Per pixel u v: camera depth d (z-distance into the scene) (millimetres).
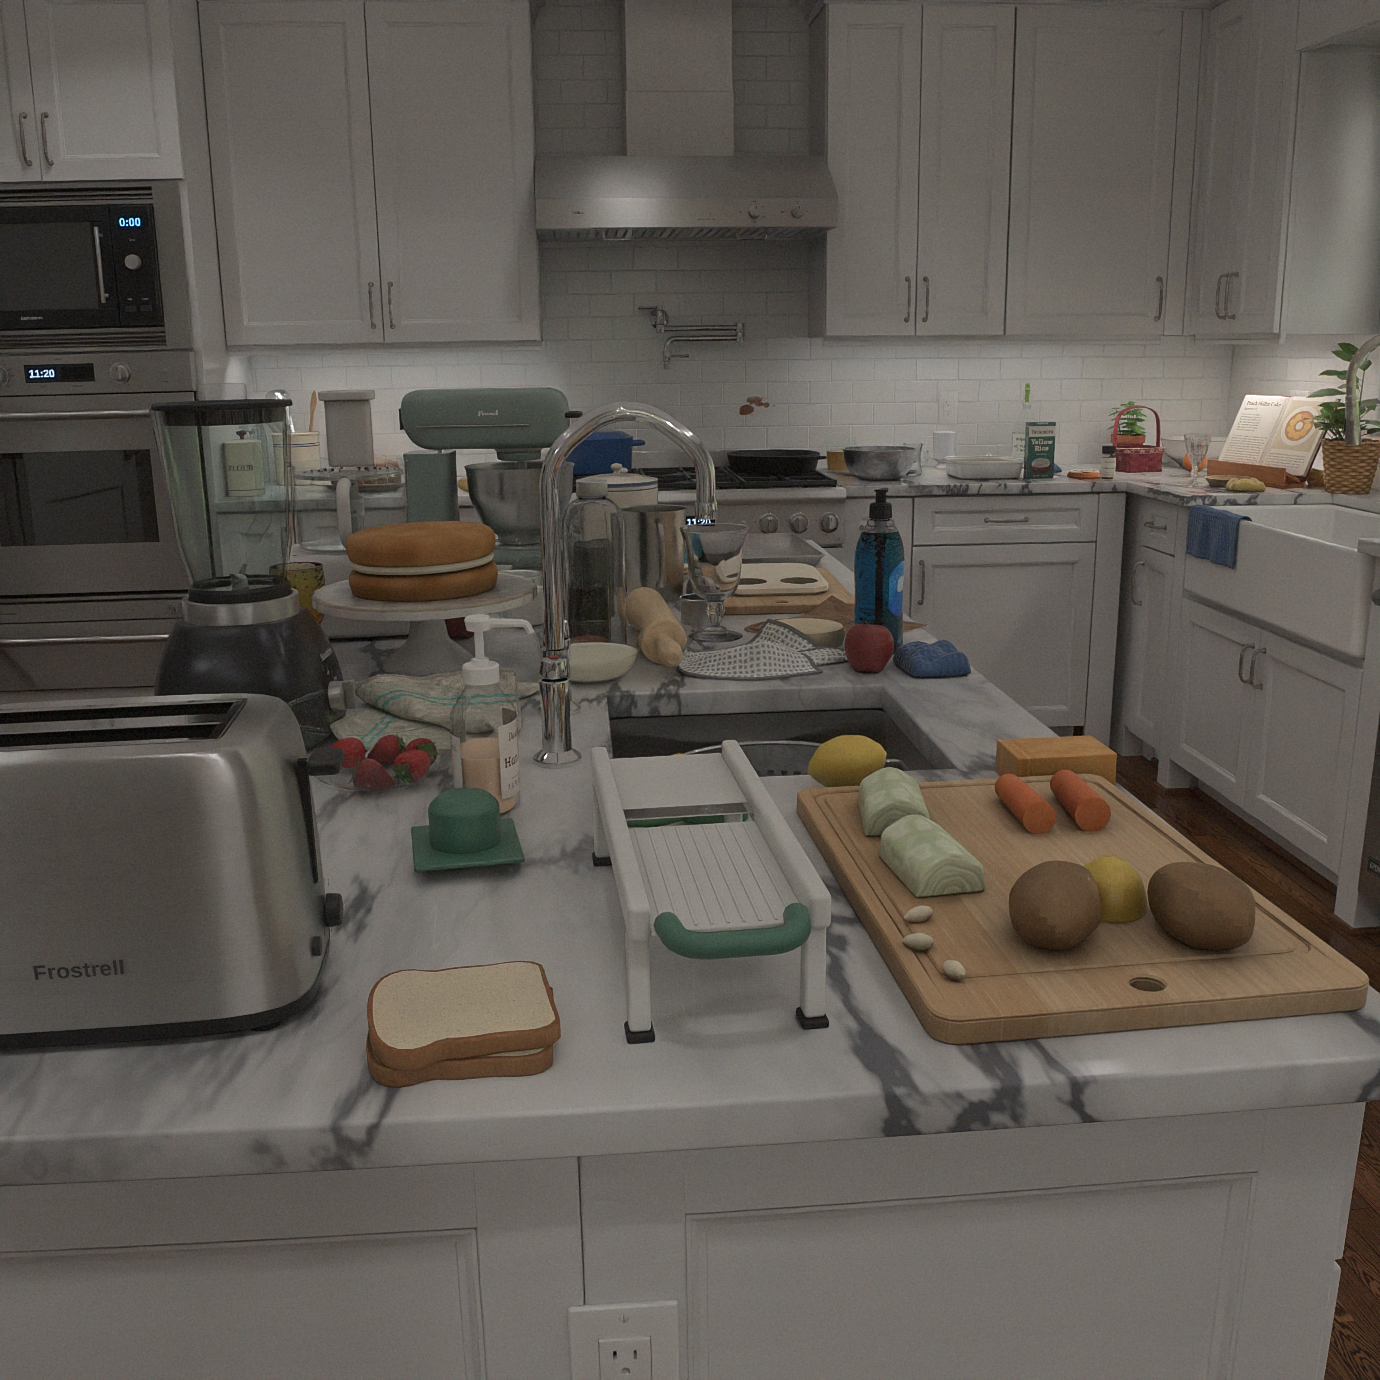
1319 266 3824
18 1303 802
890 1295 856
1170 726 4002
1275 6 3768
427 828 1164
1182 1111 796
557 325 4524
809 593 2233
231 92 3968
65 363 3797
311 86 3985
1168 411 4787
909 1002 874
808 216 3994
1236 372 4732
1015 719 1539
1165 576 3999
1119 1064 798
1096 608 4299
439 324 4186
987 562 4227
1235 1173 848
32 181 3698
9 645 3929
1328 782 3160
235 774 808
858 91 4128
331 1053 823
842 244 4234
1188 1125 835
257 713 882
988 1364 878
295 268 4113
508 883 1085
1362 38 3574
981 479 4279
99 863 797
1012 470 4266
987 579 4249
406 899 1056
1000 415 4737
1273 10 3780
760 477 4225
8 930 799
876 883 1030
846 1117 776
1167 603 3992
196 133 3866
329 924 936
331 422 2025
